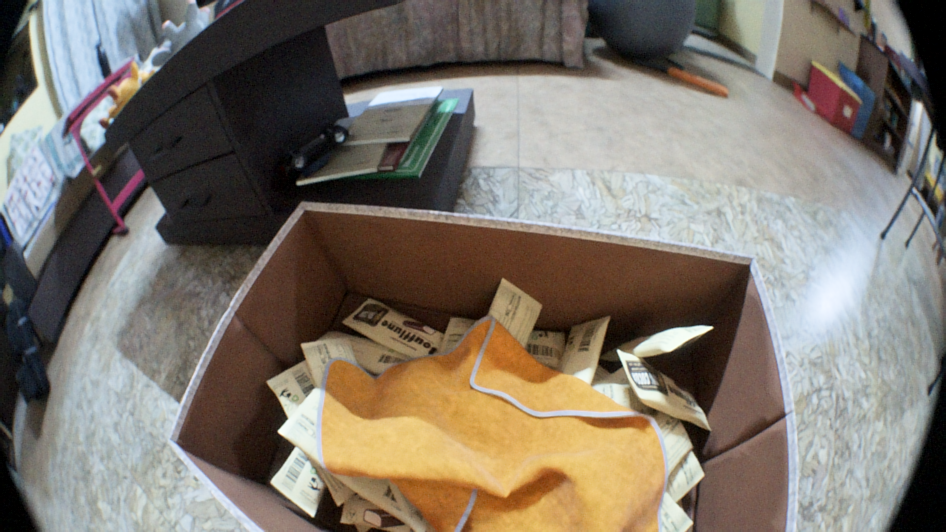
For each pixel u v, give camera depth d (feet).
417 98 2.158
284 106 1.640
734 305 0.839
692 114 2.597
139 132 1.313
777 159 2.021
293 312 1.224
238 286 1.789
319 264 1.368
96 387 1.245
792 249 1.350
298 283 1.243
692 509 0.739
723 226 1.583
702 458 0.819
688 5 2.579
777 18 3.014
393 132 1.832
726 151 2.125
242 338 0.954
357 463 0.709
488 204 1.948
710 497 0.667
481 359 1.078
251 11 0.835
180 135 1.282
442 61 3.765
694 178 1.911
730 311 0.862
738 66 4.265
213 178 1.506
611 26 3.304
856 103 2.021
